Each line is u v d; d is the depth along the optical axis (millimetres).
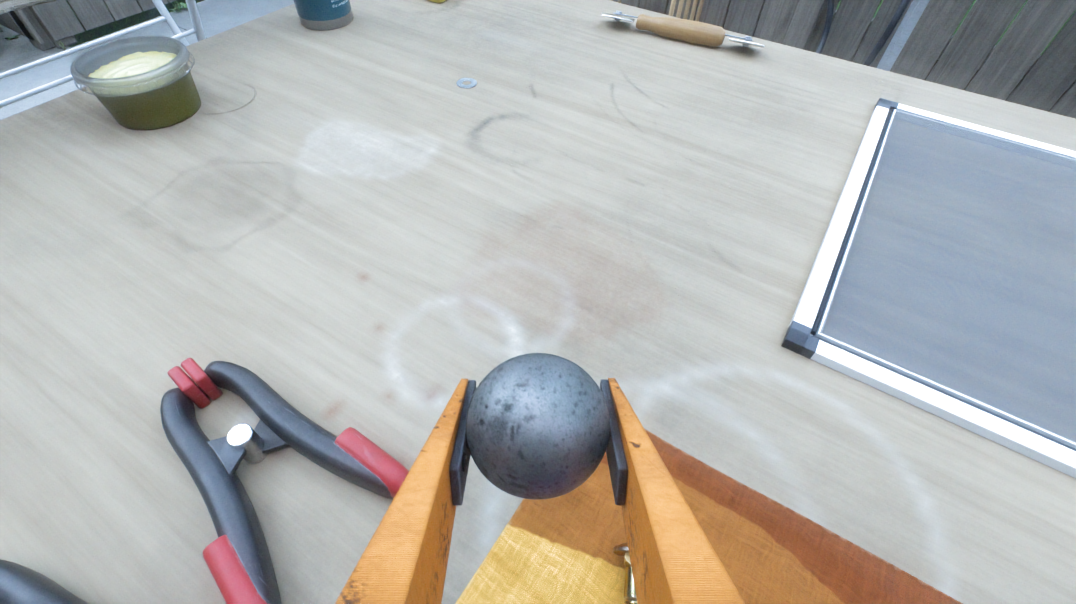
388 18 666
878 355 336
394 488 254
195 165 453
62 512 262
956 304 365
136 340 331
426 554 81
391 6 691
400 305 355
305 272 373
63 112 505
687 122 516
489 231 406
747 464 286
